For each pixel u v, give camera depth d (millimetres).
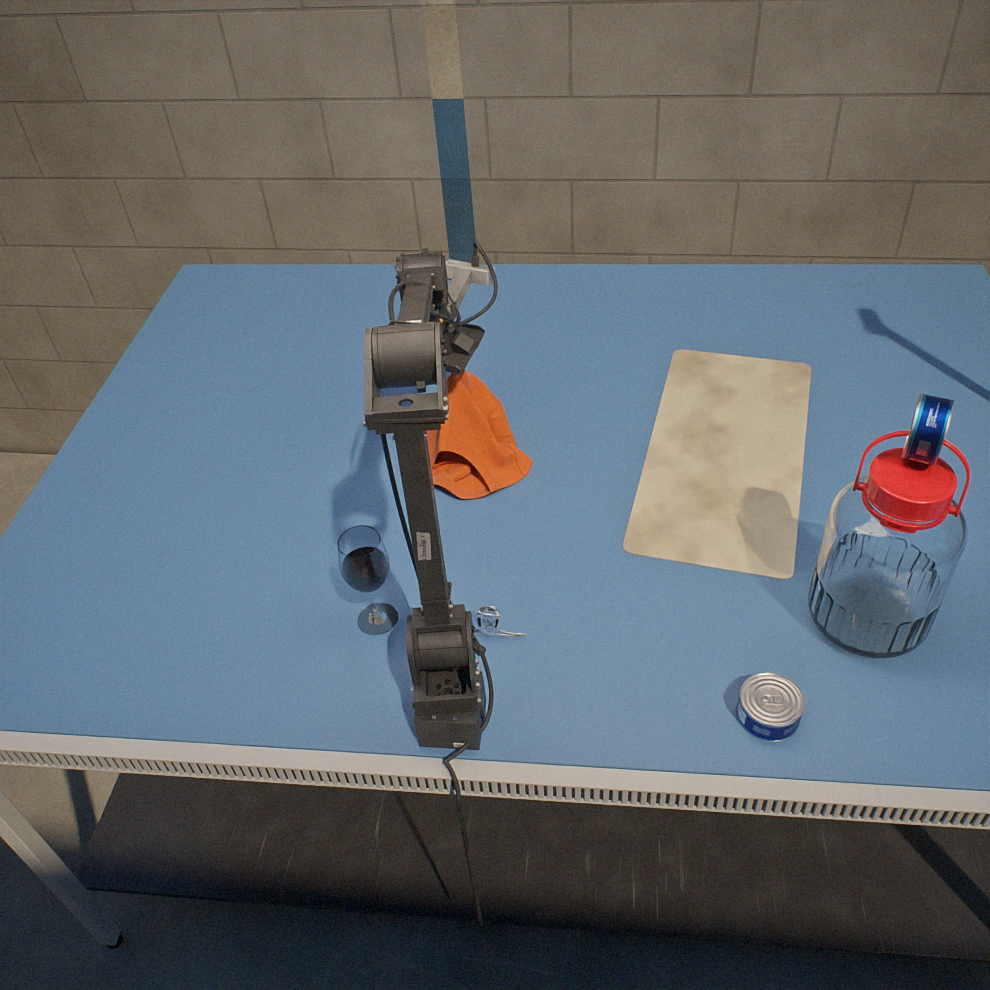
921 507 1163
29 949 2008
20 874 2131
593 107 2150
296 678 1384
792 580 1462
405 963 1942
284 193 2407
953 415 1722
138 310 2734
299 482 1696
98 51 2213
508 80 2133
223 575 1542
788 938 1714
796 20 1967
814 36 1983
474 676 1206
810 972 1883
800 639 1381
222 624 1467
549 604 1457
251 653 1422
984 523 1525
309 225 2462
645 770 1248
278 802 1972
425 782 1277
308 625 1455
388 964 1943
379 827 1918
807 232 2291
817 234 2291
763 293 2053
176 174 2411
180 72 2222
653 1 1978
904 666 1336
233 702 1360
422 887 1823
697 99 2106
